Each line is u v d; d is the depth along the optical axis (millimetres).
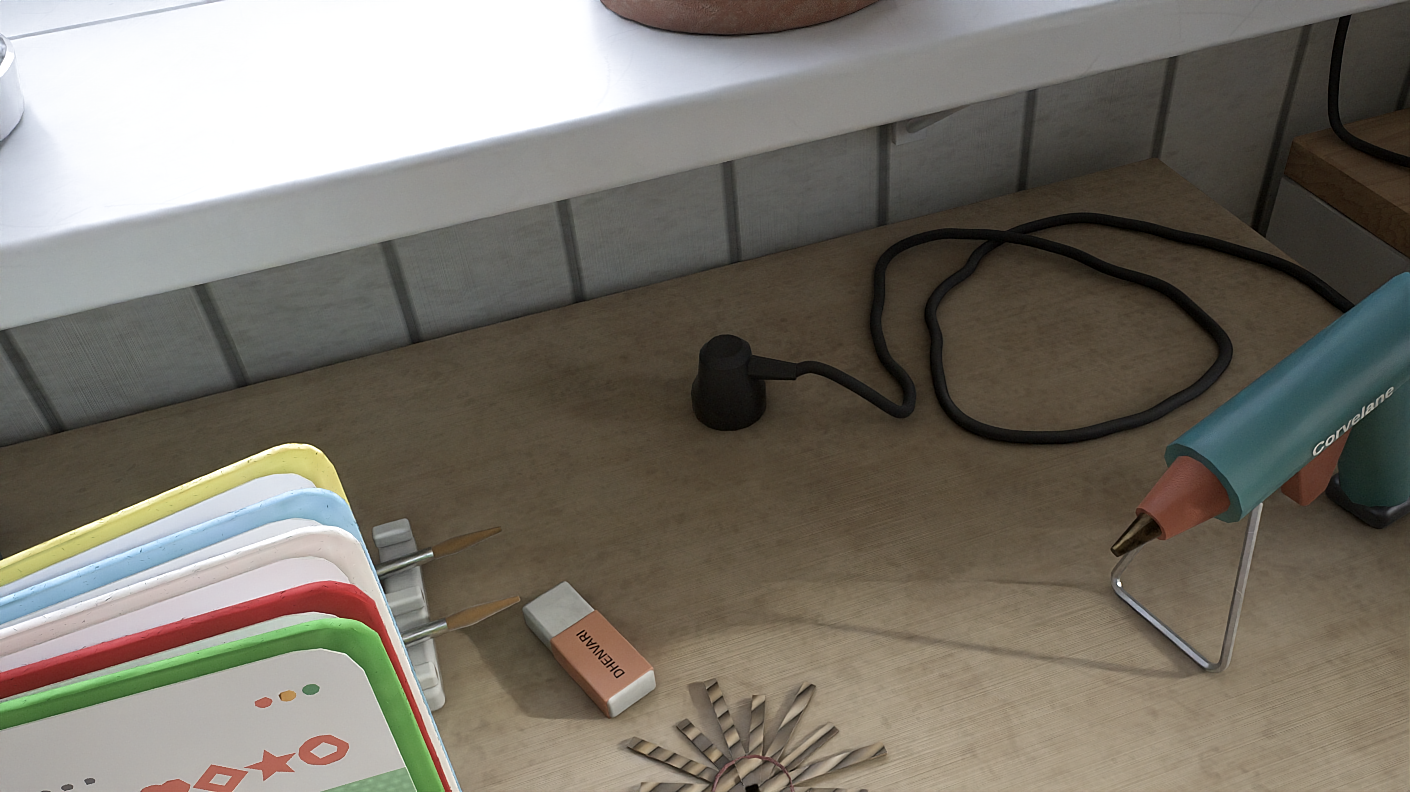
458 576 502
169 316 604
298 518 289
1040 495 512
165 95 446
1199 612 458
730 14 437
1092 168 741
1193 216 668
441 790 299
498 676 460
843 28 445
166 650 258
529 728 441
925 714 432
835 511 514
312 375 618
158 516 289
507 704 450
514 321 641
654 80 423
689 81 420
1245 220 813
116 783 264
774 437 553
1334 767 404
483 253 639
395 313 644
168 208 379
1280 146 781
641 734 435
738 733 432
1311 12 475
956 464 530
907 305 625
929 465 531
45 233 373
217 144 411
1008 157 714
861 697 440
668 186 651
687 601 482
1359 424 433
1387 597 456
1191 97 731
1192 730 419
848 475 530
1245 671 436
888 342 602
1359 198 710
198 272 392
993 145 705
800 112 428
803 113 428
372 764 284
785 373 544
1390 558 471
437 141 400
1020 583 475
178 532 278
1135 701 429
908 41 431
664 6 443
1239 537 485
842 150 673
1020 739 421
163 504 288
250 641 251
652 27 459
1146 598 465
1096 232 663
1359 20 737
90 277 381
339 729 273
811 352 600
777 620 471
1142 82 712
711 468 541
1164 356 576
